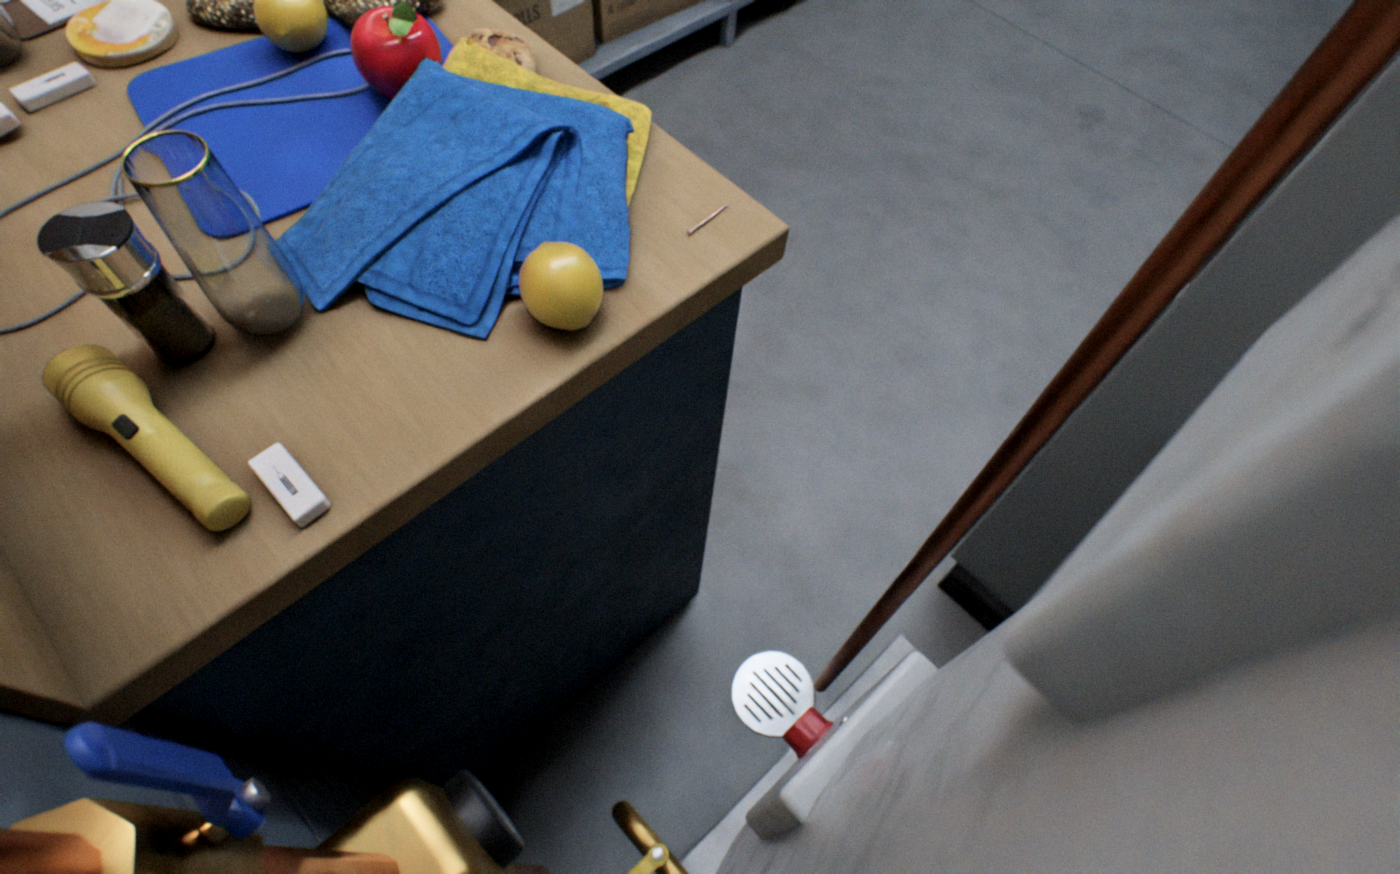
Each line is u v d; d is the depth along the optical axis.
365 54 0.643
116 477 0.504
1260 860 0.079
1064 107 2.191
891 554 1.473
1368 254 0.143
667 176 0.673
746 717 1.307
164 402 0.535
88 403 0.488
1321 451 0.076
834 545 1.477
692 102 2.119
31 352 0.550
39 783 0.379
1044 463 1.060
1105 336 0.408
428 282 0.575
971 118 2.145
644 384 0.679
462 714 0.938
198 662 0.476
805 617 1.403
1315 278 0.667
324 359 0.559
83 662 0.445
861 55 2.267
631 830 0.789
